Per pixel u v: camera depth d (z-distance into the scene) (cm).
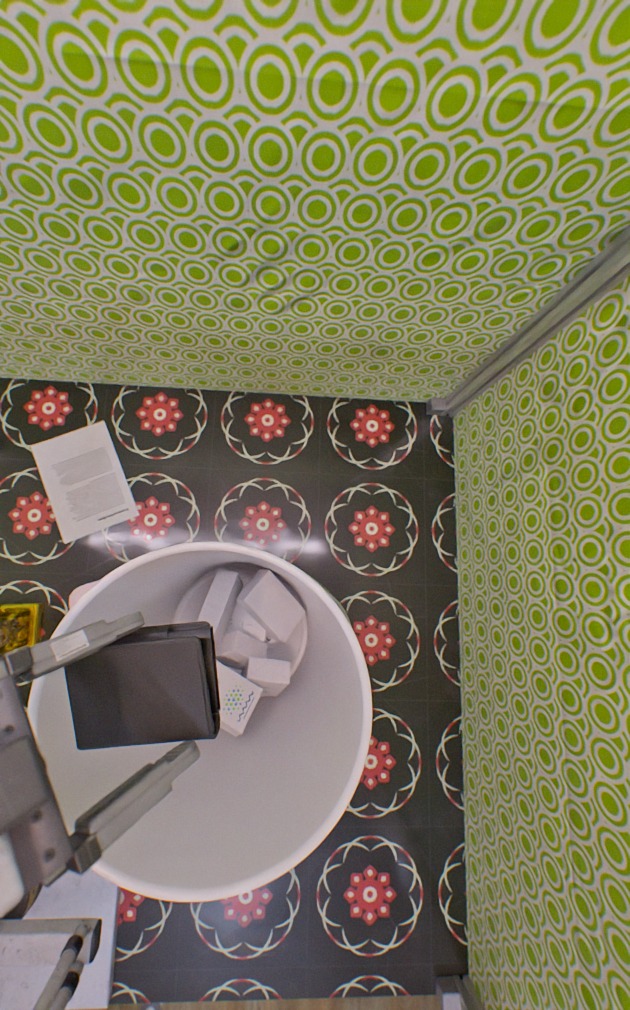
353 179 32.5
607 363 40.7
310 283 44.8
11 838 16.3
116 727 25.4
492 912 56.6
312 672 56.5
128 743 25.5
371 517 72.1
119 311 51.1
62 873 18.6
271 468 72.3
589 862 40.3
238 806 38.9
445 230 37.1
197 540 69.5
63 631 31.7
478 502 65.3
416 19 22.8
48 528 68.2
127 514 69.4
